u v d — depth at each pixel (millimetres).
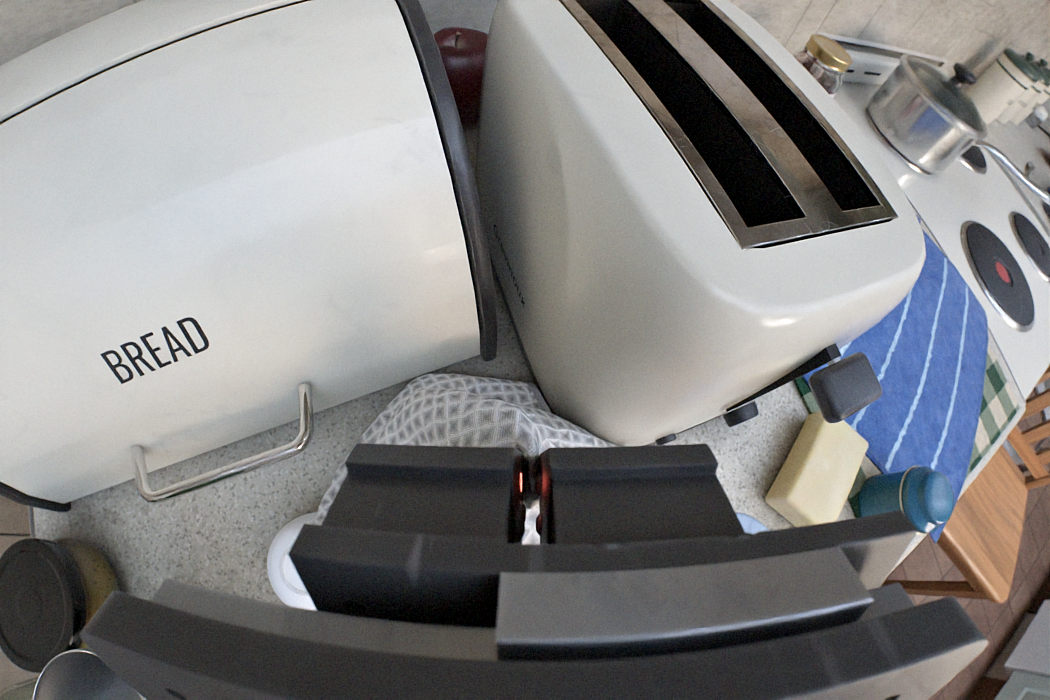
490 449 64
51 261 140
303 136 170
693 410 181
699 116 172
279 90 164
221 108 157
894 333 347
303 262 188
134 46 153
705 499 55
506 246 262
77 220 142
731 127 157
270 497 250
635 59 199
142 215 153
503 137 211
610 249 146
